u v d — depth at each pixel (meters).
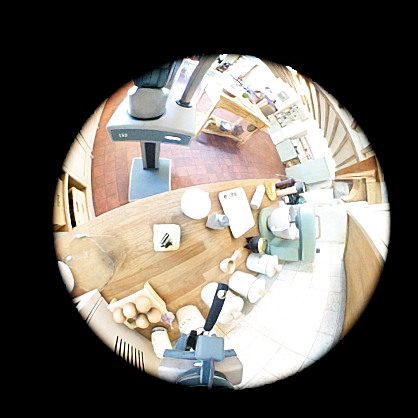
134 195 0.675
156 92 0.102
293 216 0.536
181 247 0.316
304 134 2.578
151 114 0.164
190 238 0.337
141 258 0.235
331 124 0.956
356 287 0.097
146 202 0.255
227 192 0.425
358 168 0.254
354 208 0.213
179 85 0.966
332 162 2.277
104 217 0.171
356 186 0.273
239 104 0.696
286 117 2.743
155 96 0.112
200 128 1.068
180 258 0.310
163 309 0.207
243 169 1.947
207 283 0.360
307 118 2.005
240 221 0.460
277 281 0.453
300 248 0.413
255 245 0.413
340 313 0.109
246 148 2.129
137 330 0.158
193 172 1.290
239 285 0.367
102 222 0.167
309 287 0.309
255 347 0.168
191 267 0.330
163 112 0.197
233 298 0.262
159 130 0.219
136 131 0.179
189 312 0.261
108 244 0.175
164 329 0.212
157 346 0.125
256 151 2.425
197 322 0.218
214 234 0.395
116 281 0.172
